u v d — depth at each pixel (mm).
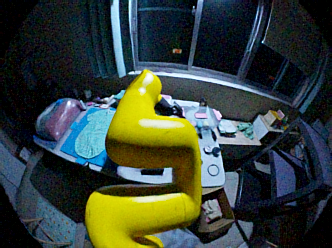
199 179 128
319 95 464
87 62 805
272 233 438
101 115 688
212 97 1045
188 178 133
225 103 1079
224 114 1199
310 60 383
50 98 1036
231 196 935
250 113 1134
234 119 1243
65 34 529
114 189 113
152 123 127
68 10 347
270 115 928
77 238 411
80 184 877
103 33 496
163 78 943
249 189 819
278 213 505
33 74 445
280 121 934
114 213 82
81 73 893
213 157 535
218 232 557
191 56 828
